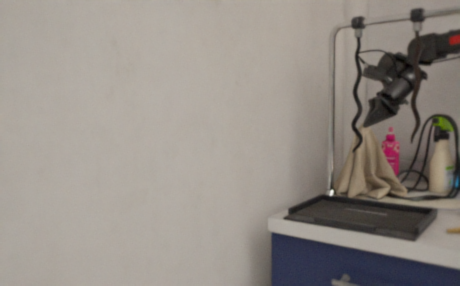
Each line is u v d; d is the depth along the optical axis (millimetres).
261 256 1029
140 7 684
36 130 554
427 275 716
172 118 757
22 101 538
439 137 1089
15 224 539
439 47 992
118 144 663
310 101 1201
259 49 974
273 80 1031
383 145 1163
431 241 718
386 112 1063
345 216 862
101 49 629
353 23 957
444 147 1084
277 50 1039
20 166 540
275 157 1058
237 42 903
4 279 531
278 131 1064
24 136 542
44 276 574
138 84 689
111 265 665
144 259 720
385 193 1030
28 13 538
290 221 856
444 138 1084
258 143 991
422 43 1011
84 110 611
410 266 731
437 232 767
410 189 1102
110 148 651
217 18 845
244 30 922
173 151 763
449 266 685
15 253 541
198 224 831
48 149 569
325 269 830
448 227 796
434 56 999
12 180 533
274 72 1033
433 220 832
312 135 1223
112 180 657
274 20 1020
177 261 787
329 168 1052
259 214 1012
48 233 576
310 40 1180
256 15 956
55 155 578
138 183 701
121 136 667
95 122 627
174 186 770
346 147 1414
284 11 1056
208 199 852
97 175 635
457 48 963
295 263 869
